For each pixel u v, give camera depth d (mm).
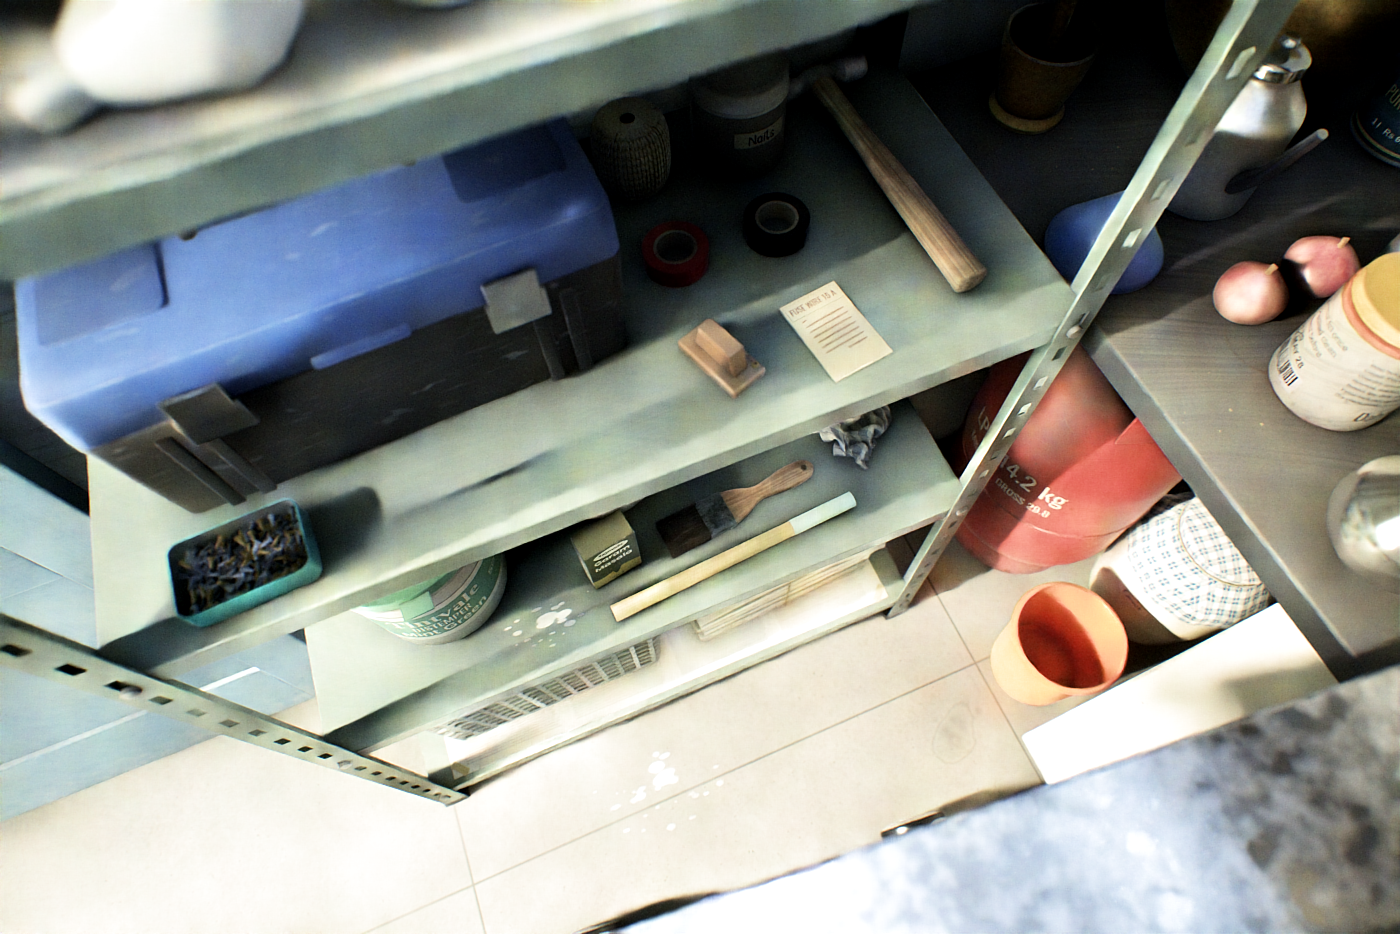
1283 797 497
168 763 1403
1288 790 498
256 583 620
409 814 1354
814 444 1113
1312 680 732
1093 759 1165
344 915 1290
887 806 1337
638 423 685
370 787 1375
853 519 1061
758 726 1401
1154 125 908
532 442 680
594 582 1006
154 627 617
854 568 1403
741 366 686
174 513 660
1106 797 500
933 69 961
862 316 725
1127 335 782
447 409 679
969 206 783
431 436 686
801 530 1042
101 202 300
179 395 536
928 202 755
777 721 1404
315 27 335
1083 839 489
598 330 675
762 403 690
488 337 623
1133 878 479
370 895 1301
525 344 649
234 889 1311
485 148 582
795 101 857
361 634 1012
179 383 532
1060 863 484
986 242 762
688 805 1347
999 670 1386
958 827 495
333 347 562
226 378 545
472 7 337
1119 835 490
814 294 737
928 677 1430
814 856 1307
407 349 595
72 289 535
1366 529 620
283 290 531
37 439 913
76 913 1303
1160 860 483
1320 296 771
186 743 1386
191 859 1333
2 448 730
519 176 568
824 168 811
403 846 1333
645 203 798
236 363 539
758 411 687
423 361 614
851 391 693
